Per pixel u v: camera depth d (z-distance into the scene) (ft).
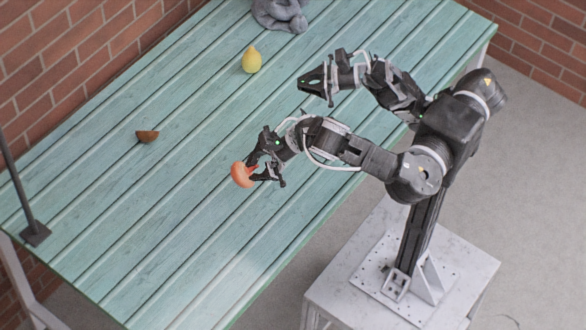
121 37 8.529
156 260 7.444
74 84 8.302
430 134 6.620
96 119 8.264
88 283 7.296
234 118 8.338
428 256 8.281
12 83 7.552
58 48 7.816
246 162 7.277
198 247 7.532
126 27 8.509
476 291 8.613
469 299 8.560
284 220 7.720
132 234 7.577
